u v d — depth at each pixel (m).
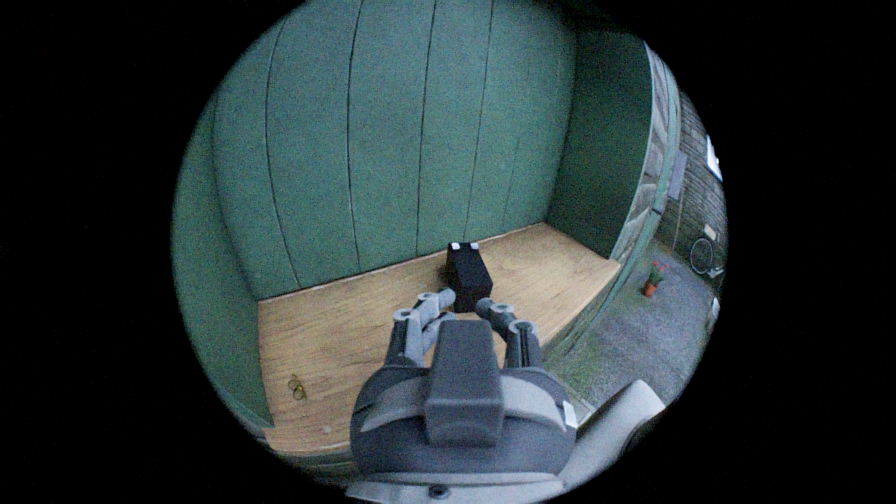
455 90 0.278
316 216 0.261
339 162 0.247
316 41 0.149
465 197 0.388
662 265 2.305
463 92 0.286
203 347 0.068
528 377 0.061
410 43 0.210
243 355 0.141
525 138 0.397
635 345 1.251
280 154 0.199
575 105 0.416
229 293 0.160
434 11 0.193
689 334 1.173
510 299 0.330
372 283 0.332
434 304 0.144
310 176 0.234
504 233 0.507
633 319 1.493
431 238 0.390
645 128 0.295
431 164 0.321
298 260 0.272
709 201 1.824
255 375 0.147
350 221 0.293
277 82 0.153
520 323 0.120
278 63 0.138
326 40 0.156
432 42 0.222
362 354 0.229
